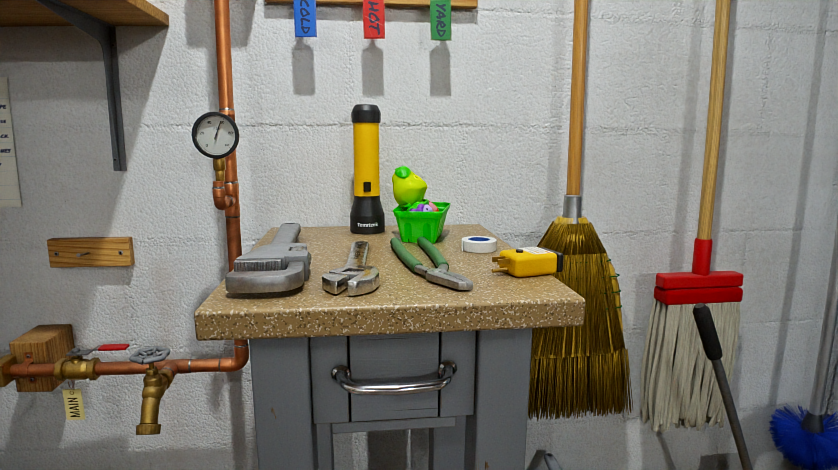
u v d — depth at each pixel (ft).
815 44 3.297
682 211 3.396
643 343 3.543
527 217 3.269
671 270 3.465
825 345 3.310
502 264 2.035
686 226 3.419
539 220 3.282
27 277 2.964
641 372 3.410
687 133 3.299
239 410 3.275
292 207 3.081
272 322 1.598
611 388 3.244
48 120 2.825
